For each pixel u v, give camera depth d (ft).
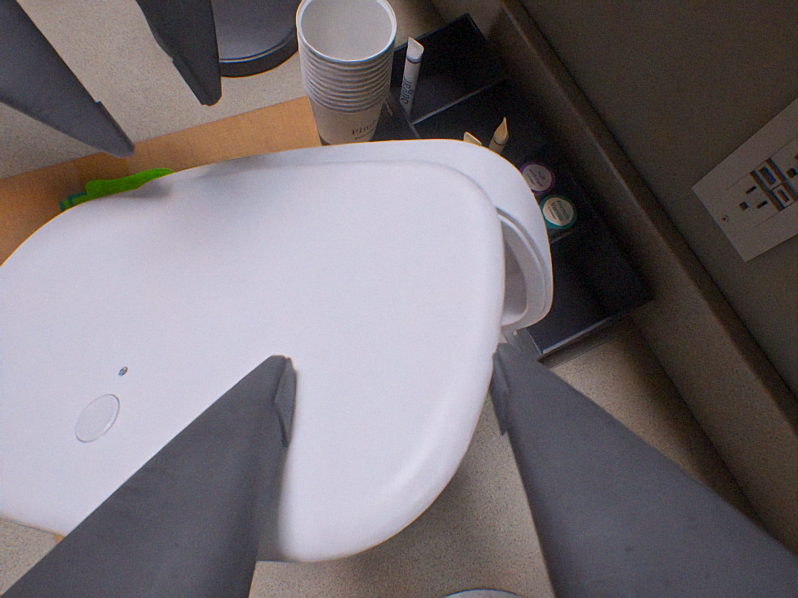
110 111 1.821
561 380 0.362
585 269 1.744
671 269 1.495
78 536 0.267
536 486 0.297
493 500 1.522
